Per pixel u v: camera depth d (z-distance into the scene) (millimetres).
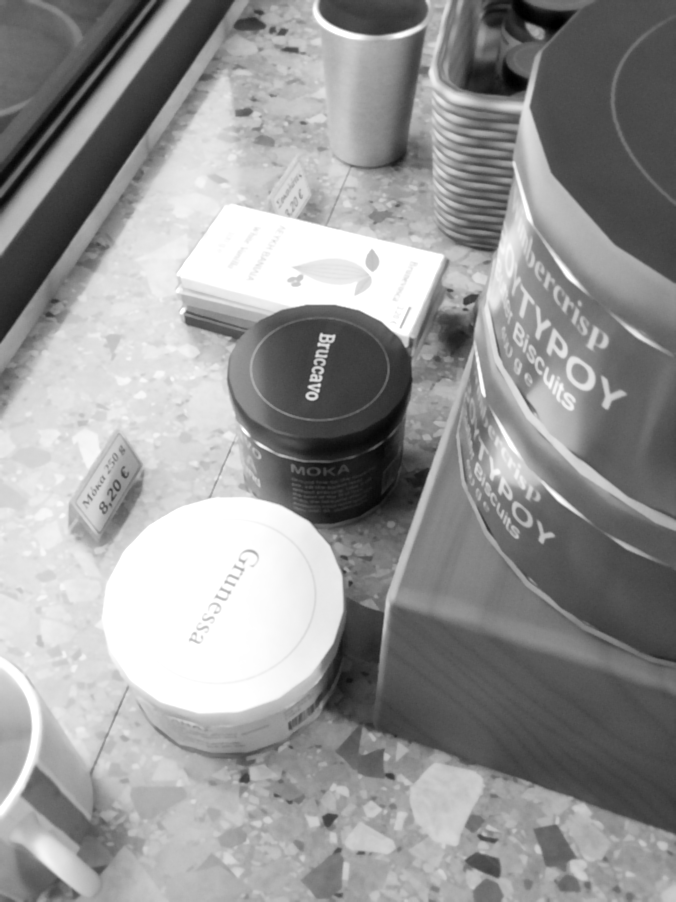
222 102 751
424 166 696
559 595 299
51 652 446
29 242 587
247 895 379
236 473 514
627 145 220
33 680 437
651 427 219
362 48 608
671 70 241
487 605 308
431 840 392
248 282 550
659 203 206
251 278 552
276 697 370
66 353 573
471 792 404
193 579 404
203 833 394
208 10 799
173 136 721
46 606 462
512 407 269
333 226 651
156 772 410
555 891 380
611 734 332
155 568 407
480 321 293
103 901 378
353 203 668
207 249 569
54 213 611
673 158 217
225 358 570
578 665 298
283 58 794
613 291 203
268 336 464
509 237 256
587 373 227
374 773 409
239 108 746
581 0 645
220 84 768
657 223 202
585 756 357
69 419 539
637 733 324
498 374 275
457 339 580
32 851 314
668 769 339
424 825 396
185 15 753
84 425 536
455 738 392
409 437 530
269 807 400
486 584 313
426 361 568
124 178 704
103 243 640
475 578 314
